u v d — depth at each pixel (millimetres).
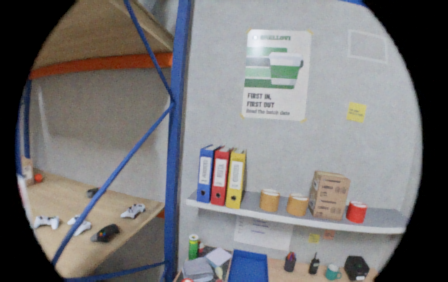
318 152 1157
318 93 1114
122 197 1341
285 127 1186
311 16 1059
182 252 1483
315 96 1121
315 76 1105
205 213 1389
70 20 677
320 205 935
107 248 785
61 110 1613
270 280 1086
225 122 1270
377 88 1024
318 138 1147
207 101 1280
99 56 1251
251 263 1232
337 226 887
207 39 1226
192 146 1346
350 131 1096
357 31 1001
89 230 890
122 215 1061
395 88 992
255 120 1223
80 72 1507
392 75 986
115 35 895
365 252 1151
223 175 982
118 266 1690
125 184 1526
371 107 1048
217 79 1246
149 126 1406
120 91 1429
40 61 1245
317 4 1038
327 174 969
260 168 1254
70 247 732
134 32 863
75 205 1115
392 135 1034
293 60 1121
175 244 1488
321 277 1104
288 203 998
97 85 1476
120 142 1485
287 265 1161
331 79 1085
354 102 1069
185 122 1335
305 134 1163
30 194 1106
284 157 1210
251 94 1206
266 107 1195
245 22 1156
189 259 1220
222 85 1243
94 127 1533
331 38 1051
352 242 1167
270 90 1176
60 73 1423
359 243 1156
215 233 1391
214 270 1144
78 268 625
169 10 1259
